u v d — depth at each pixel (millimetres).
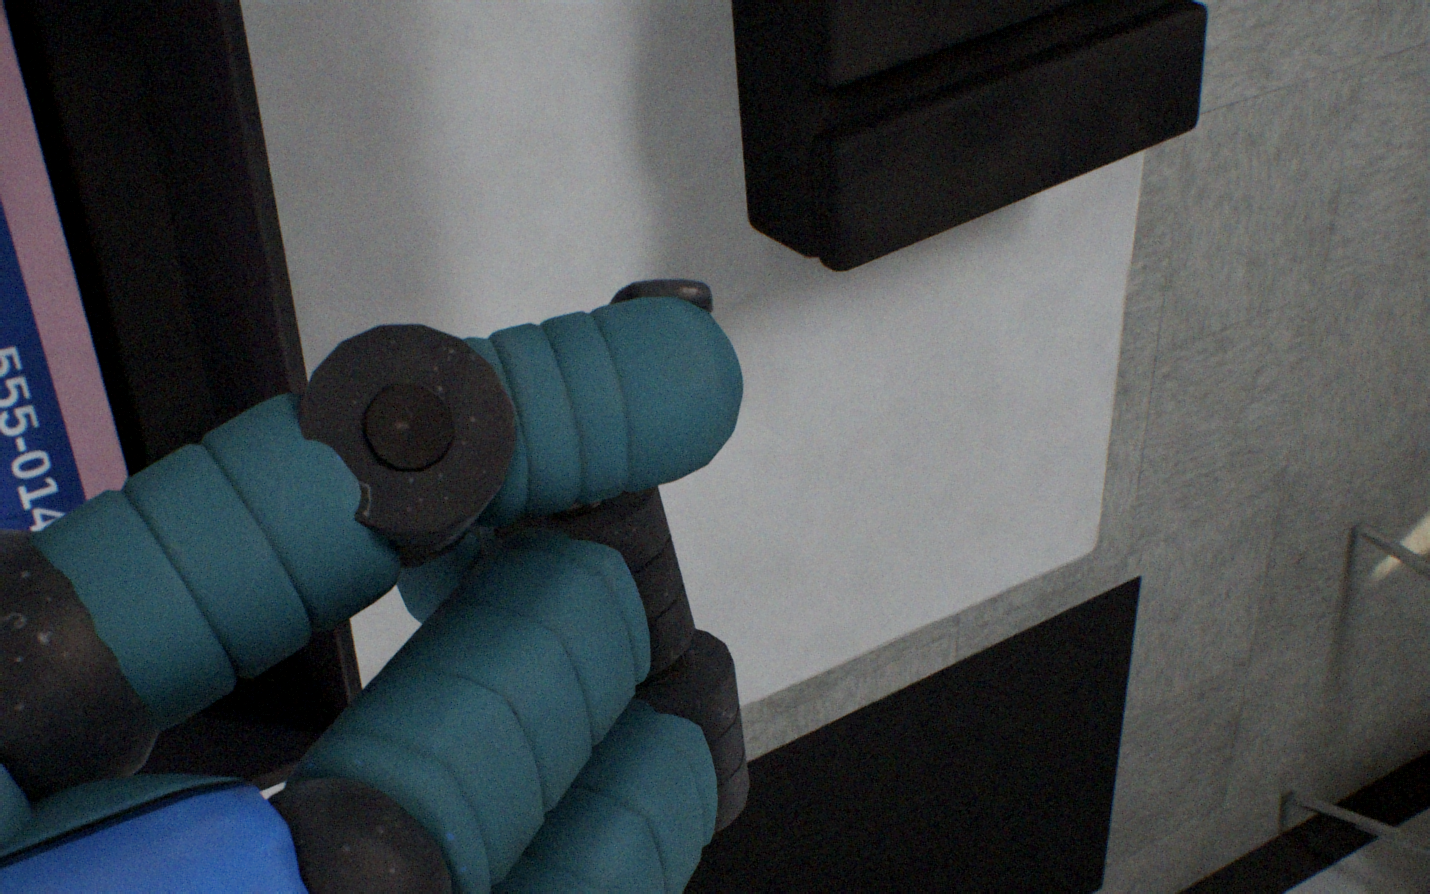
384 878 120
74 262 337
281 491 129
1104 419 540
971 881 2517
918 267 466
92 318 345
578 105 386
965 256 473
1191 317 2186
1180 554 2422
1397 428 2574
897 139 391
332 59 350
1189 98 436
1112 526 2305
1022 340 502
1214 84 2006
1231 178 2101
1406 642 2907
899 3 373
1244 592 2559
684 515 462
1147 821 2722
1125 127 428
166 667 127
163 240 345
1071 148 422
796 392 463
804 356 459
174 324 355
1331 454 2510
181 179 327
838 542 500
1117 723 2533
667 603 156
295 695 372
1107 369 529
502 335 138
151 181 338
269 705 370
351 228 370
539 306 406
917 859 2416
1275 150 2121
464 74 368
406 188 373
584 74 383
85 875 116
